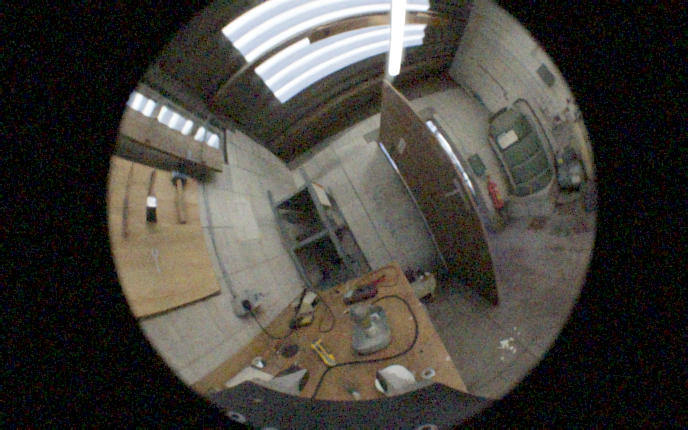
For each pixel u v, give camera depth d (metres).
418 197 1.575
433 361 0.143
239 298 0.421
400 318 0.341
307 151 2.012
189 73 0.291
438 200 1.138
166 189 0.270
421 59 1.453
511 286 0.618
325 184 1.920
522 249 0.808
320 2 0.370
